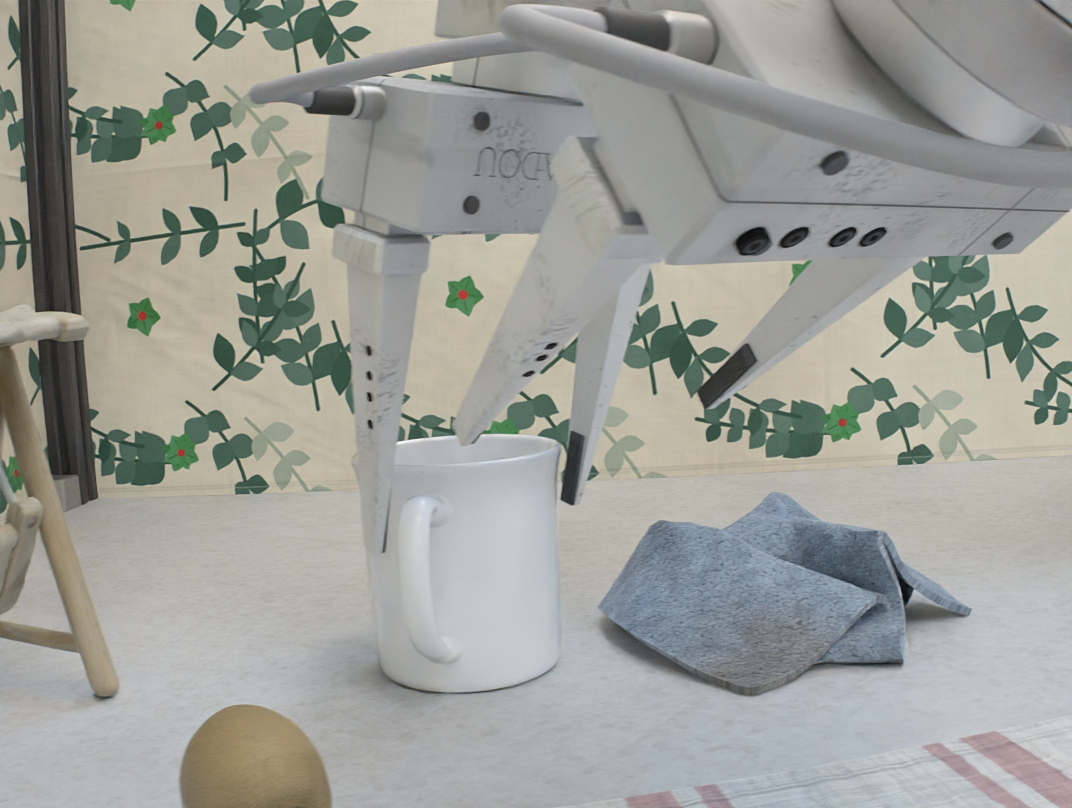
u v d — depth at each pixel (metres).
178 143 0.887
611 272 0.259
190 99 0.882
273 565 0.661
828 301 0.342
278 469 0.911
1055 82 0.202
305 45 0.873
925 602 0.512
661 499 0.804
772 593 0.457
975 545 0.610
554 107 0.361
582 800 0.334
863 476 0.844
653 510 0.767
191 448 0.914
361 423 0.387
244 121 0.882
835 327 0.874
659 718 0.397
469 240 0.882
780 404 0.883
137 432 0.915
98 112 0.888
